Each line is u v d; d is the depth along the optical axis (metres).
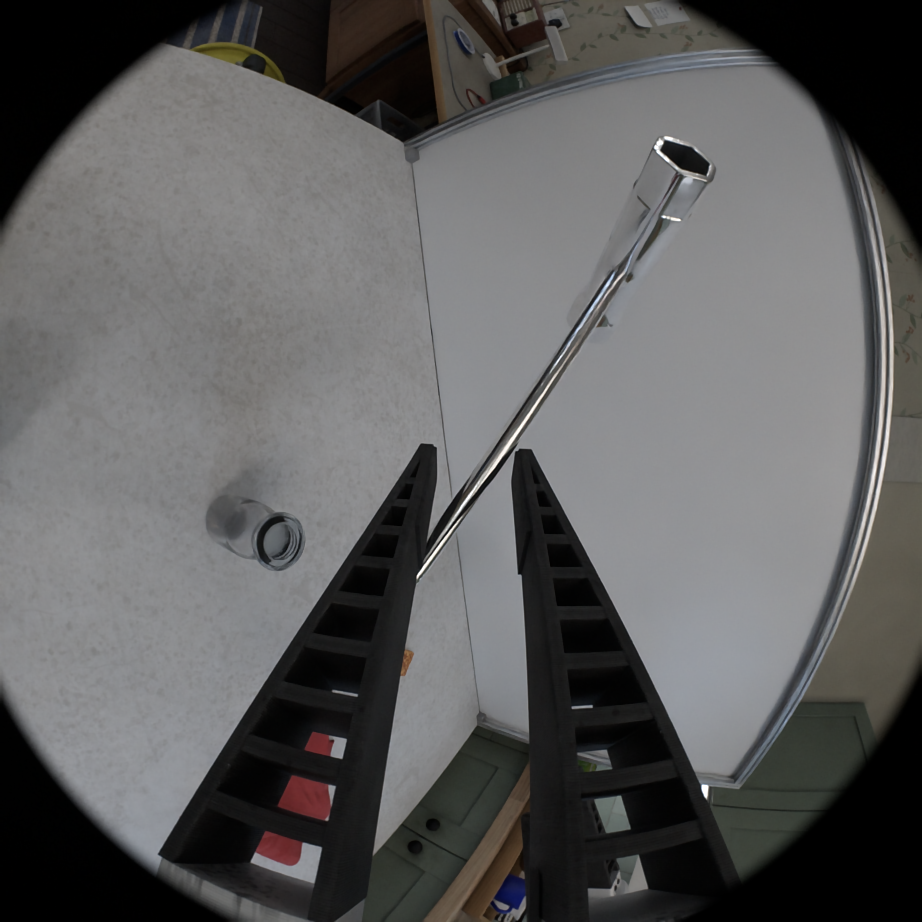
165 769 0.198
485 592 0.637
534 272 0.439
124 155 0.157
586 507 0.491
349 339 0.412
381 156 0.418
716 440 0.372
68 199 0.131
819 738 0.630
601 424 0.450
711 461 0.381
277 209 0.303
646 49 0.607
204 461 0.273
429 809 0.641
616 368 0.419
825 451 0.292
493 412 0.532
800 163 0.207
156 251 0.210
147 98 0.149
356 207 0.395
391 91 0.935
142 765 0.181
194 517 0.265
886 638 0.599
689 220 0.314
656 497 0.432
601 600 0.057
